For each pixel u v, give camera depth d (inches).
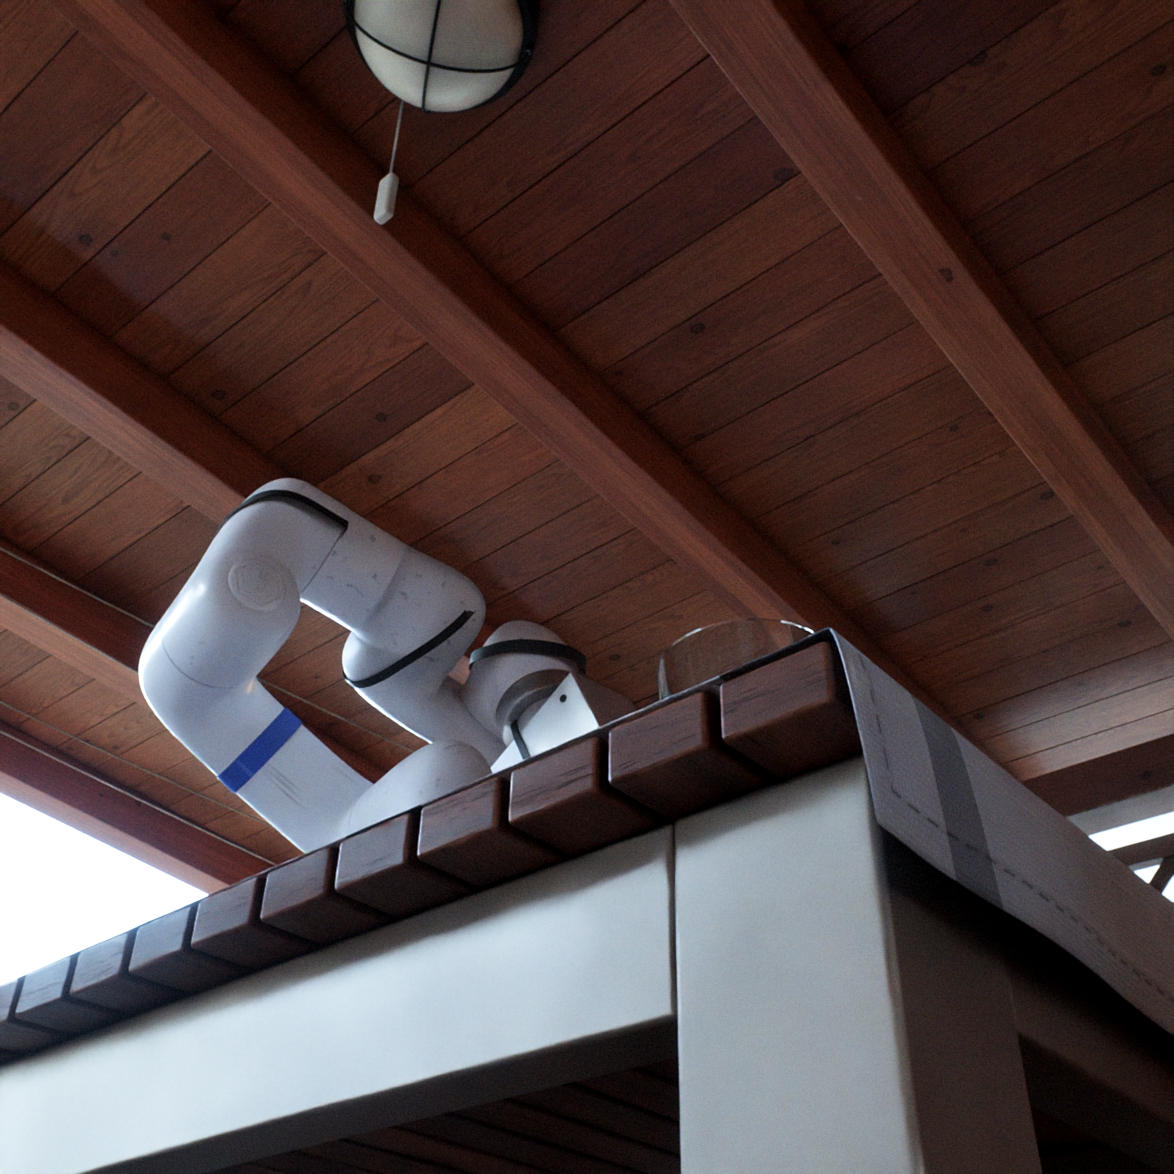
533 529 101.14
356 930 19.09
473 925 17.52
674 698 15.42
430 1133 28.02
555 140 75.87
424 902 18.25
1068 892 16.16
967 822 14.63
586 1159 29.61
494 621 110.18
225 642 36.04
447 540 102.81
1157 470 91.93
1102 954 16.24
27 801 129.47
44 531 105.57
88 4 66.97
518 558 103.84
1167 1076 18.04
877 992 13.09
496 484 97.68
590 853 16.71
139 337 89.44
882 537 98.99
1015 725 116.06
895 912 13.57
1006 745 118.50
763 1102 13.37
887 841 14.05
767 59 66.37
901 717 14.50
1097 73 70.71
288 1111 18.26
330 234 76.24
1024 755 119.49
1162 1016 17.32
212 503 94.53
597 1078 24.71
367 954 18.71
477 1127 27.59
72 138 78.24
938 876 14.71
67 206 81.87
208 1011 20.65
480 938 17.31
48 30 73.27
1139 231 77.72
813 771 14.91
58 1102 22.30
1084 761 110.24
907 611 105.32
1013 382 80.86
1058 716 114.60
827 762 14.89
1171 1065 18.33
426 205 79.80
